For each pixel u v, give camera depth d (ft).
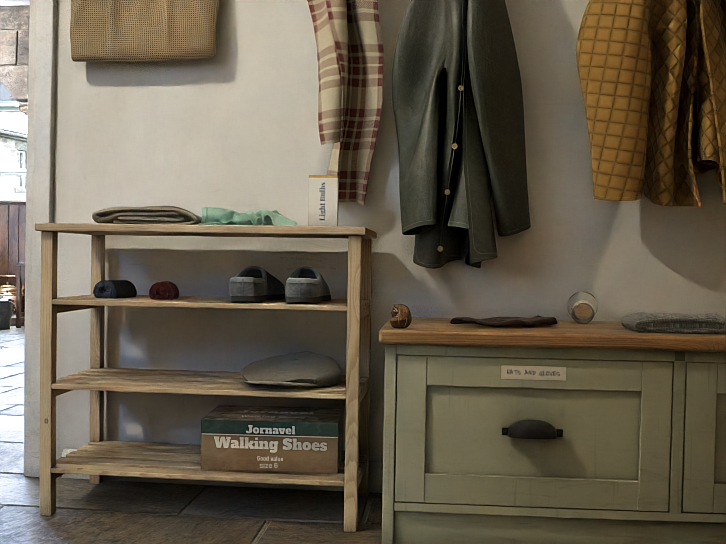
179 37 6.868
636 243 6.768
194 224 6.275
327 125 6.536
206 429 6.150
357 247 5.873
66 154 7.197
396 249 6.947
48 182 7.141
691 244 6.728
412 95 6.686
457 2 6.353
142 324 7.155
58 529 5.822
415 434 5.587
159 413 7.152
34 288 7.165
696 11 6.176
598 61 6.180
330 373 6.236
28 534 5.698
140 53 6.909
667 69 6.191
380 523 6.125
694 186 6.323
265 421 6.133
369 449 6.990
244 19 7.038
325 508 6.464
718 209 6.704
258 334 7.063
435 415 5.603
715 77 6.059
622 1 6.091
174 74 7.100
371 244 6.763
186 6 6.870
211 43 6.867
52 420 6.121
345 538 5.774
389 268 6.955
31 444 7.187
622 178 6.252
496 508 5.547
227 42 7.054
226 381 6.408
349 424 5.895
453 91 6.298
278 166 7.028
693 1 6.193
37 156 7.147
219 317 7.092
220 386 6.196
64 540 5.599
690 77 6.252
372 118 6.709
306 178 7.008
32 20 7.154
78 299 6.111
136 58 6.938
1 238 24.364
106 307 7.182
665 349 5.375
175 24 6.870
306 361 6.372
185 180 7.103
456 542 5.614
